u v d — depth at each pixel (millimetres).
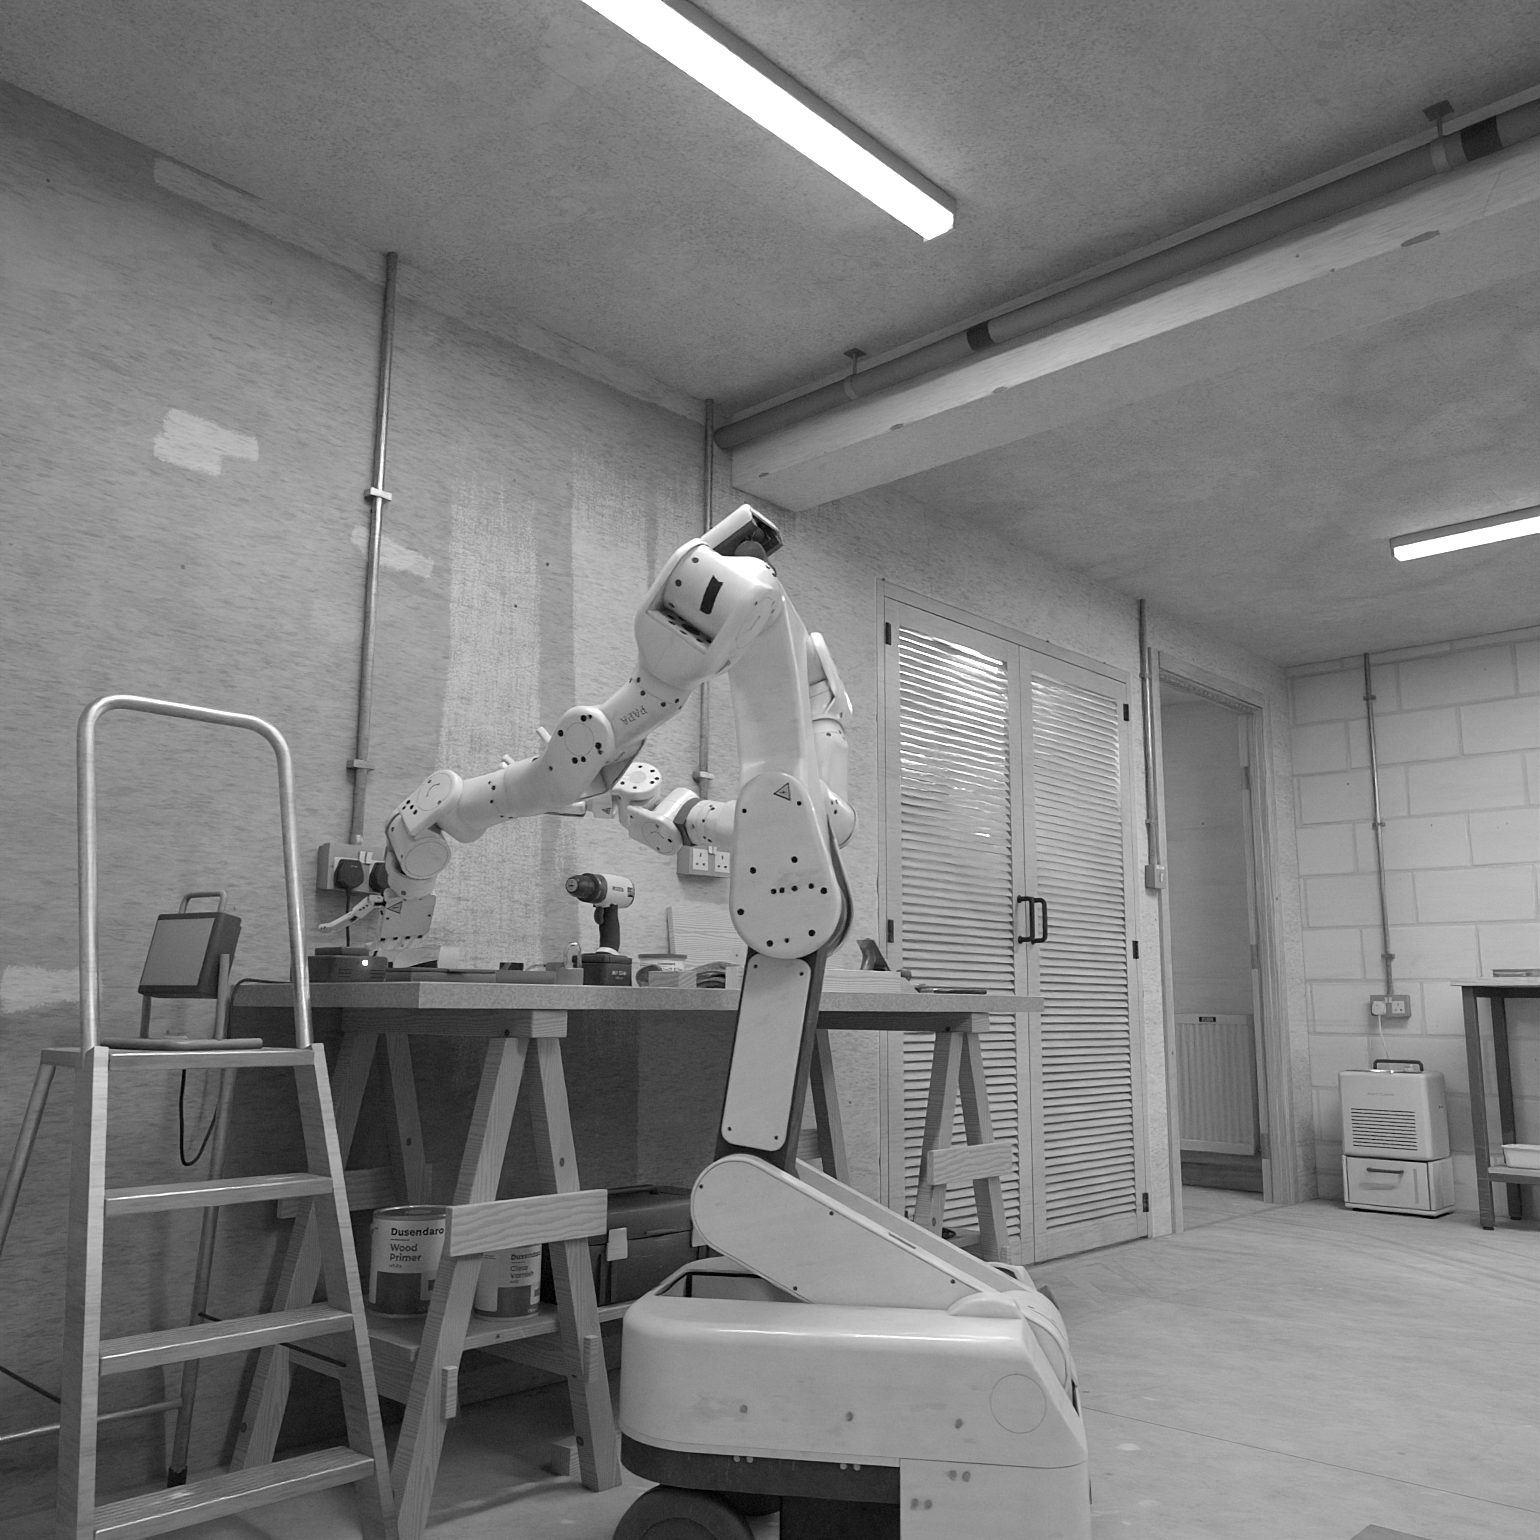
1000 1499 1569
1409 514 4205
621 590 3177
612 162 2486
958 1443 1588
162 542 2387
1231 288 2597
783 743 1985
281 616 2537
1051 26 2134
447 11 2112
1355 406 3460
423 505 2798
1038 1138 4196
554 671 3001
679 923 3158
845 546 3823
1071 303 2768
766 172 2512
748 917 1896
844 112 2342
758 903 1897
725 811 2210
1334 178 2483
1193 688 5409
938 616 4122
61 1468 1576
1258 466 3845
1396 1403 2689
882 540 3956
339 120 2375
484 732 2845
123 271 2391
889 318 3039
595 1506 2098
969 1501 1575
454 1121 2685
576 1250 2179
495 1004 2056
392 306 2767
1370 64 2213
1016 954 4224
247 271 2567
